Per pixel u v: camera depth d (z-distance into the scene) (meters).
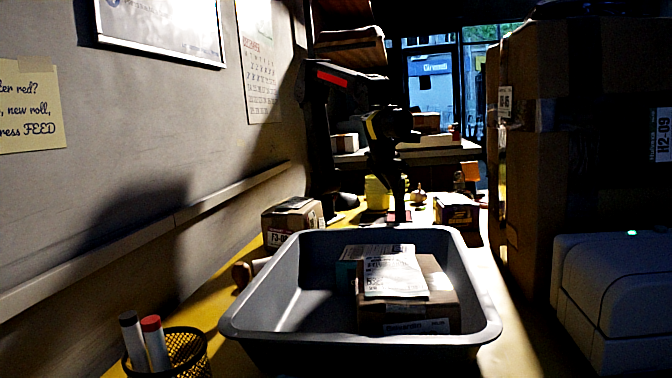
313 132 1.009
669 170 0.453
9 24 0.364
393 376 0.404
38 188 0.406
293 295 0.623
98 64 0.505
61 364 0.415
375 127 0.807
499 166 0.643
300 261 0.704
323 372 0.419
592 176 0.475
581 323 0.387
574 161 0.477
